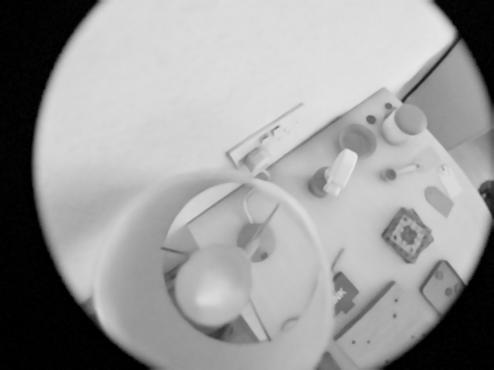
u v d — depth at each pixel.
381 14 0.243
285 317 0.421
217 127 0.238
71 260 0.261
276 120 0.316
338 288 0.421
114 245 0.107
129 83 0.126
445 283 0.422
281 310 0.426
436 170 0.514
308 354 0.090
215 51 0.150
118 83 0.121
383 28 0.281
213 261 0.102
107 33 0.093
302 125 0.427
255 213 0.491
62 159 0.133
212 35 0.137
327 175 0.395
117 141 0.159
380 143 0.540
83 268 0.314
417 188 0.501
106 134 0.146
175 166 0.250
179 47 0.129
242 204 0.498
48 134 0.110
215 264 0.101
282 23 0.166
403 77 0.688
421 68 0.778
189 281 0.093
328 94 0.372
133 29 0.101
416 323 0.385
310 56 0.233
